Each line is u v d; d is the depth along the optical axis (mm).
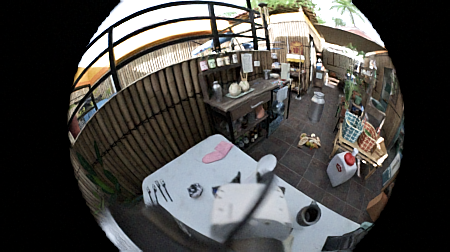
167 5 384
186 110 1128
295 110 2303
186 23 2428
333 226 162
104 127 458
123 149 685
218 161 601
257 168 283
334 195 701
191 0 489
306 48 2086
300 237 199
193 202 403
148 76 698
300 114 2143
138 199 744
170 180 505
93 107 600
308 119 1956
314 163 1160
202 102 1228
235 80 1413
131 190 804
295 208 318
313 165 1141
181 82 959
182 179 513
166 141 1092
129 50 1439
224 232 64
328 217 214
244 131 1229
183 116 1129
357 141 766
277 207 89
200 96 1174
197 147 716
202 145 727
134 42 1420
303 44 2078
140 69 2202
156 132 956
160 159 1075
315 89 3443
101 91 1244
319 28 1641
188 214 348
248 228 63
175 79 917
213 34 922
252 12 1008
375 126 1126
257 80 1579
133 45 1454
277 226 61
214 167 569
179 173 547
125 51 1340
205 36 881
